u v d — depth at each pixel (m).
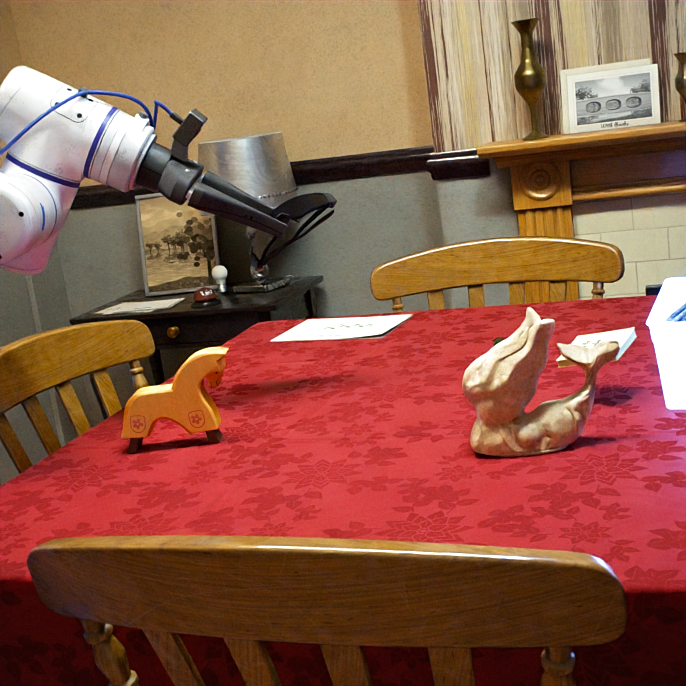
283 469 1.175
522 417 1.130
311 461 1.189
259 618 0.751
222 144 2.767
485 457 1.127
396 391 1.424
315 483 1.118
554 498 0.993
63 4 3.129
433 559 0.694
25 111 1.314
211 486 1.152
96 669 0.979
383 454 1.180
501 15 2.412
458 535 0.940
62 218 1.378
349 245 3.060
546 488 1.020
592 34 2.365
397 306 2.024
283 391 1.502
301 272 3.125
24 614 0.989
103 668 0.869
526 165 2.424
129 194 3.207
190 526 1.046
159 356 3.254
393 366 1.558
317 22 2.920
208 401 1.297
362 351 1.676
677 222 2.403
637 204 2.419
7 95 1.310
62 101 1.296
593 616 0.703
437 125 2.519
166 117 3.125
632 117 2.346
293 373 1.596
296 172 3.031
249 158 2.768
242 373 1.639
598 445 1.117
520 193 2.449
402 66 2.883
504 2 2.403
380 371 1.539
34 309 3.226
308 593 0.727
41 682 1.003
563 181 2.413
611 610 0.701
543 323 1.099
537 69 2.322
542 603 0.700
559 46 2.392
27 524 1.112
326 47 2.931
